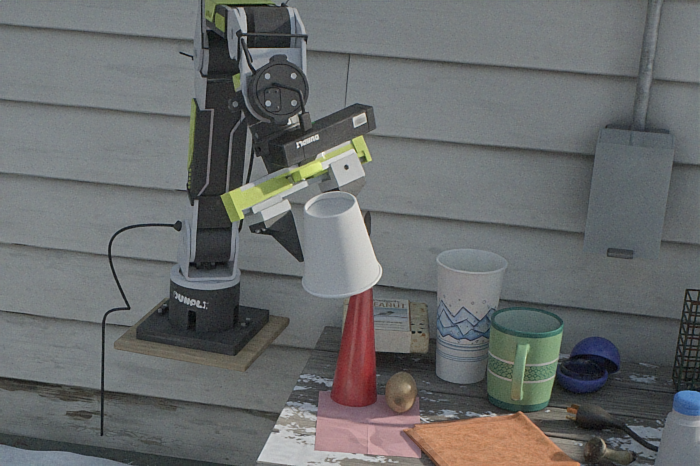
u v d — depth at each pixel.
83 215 2.644
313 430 2.279
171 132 2.559
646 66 2.318
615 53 2.353
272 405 2.683
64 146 2.605
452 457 2.200
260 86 1.987
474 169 2.466
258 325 2.529
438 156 2.474
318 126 1.997
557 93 2.397
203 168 2.370
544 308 2.526
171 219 2.612
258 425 2.710
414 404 2.355
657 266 2.456
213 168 2.377
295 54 2.028
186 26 2.485
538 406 2.339
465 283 2.348
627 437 2.281
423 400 2.368
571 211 2.451
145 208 2.616
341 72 2.462
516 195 2.463
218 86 2.312
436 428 2.273
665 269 2.454
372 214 2.537
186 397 2.715
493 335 2.321
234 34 2.052
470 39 2.394
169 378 2.712
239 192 2.045
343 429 2.283
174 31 2.491
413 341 2.412
